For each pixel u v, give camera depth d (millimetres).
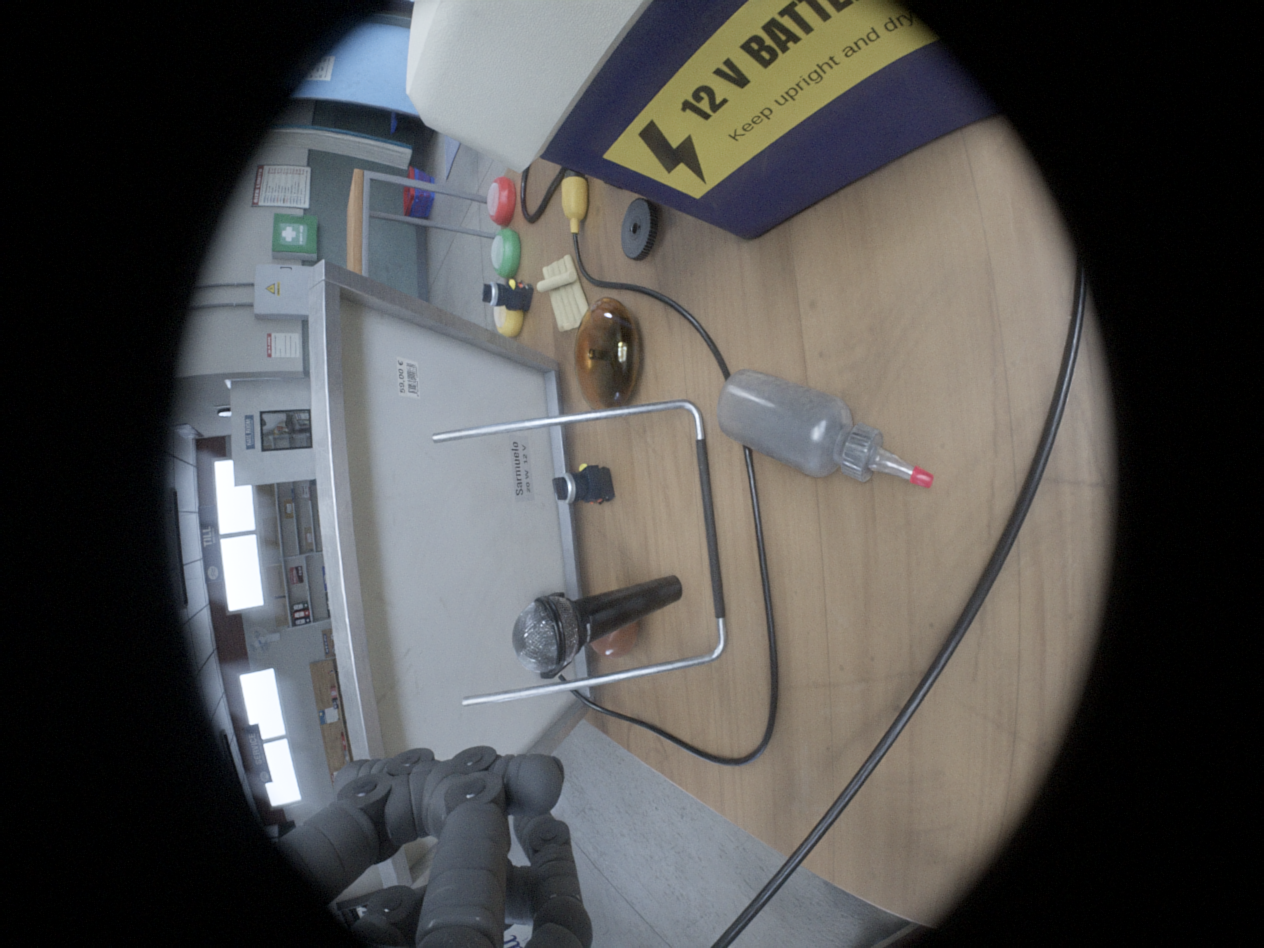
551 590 546
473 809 106
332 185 3986
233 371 3416
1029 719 199
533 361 535
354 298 310
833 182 255
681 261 391
